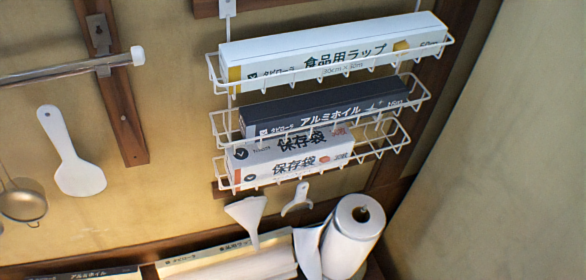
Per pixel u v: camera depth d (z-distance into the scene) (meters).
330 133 0.673
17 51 0.498
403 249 0.979
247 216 0.809
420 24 0.535
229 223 0.934
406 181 0.997
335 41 0.514
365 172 0.917
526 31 0.514
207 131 0.686
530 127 0.534
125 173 0.718
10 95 0.543
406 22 0.539
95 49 0.502
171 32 0.533
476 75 0.642
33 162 0.647
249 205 0.804
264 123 0.583
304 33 0.530
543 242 0.520
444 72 0.717
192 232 0.926
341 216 0.791
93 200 0.756
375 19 0.547
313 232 0.803
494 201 0.633
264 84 0.509
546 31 0.476
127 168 0.709
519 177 0.568
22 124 0.585
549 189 0.505
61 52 0.515
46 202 0.583
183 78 0.593
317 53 0.505
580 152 0.443
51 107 0.481
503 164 0.603
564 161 0.473
